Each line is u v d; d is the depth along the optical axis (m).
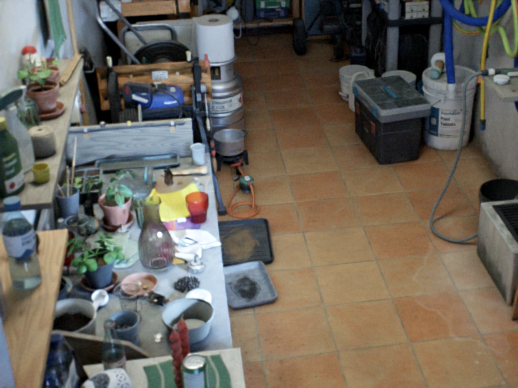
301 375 3.535
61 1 3.885
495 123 5.088
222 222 4.568
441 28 6.009
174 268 2.755
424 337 3.748
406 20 5.774
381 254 4.332
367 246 4.399
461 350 3.669
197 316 2.512
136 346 2.351
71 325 2.421
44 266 1.907
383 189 4.932
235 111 5.272
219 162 5.128
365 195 4.874
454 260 4.280
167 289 2.654
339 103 6.041
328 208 4.743
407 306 3.947
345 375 3.534
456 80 5.243
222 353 2.324
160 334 2.453
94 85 4.620
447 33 4.951
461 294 4.027
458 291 4.051
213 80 5.159
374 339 3.738
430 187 4.949
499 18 4.495
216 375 2.243
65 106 2.675
